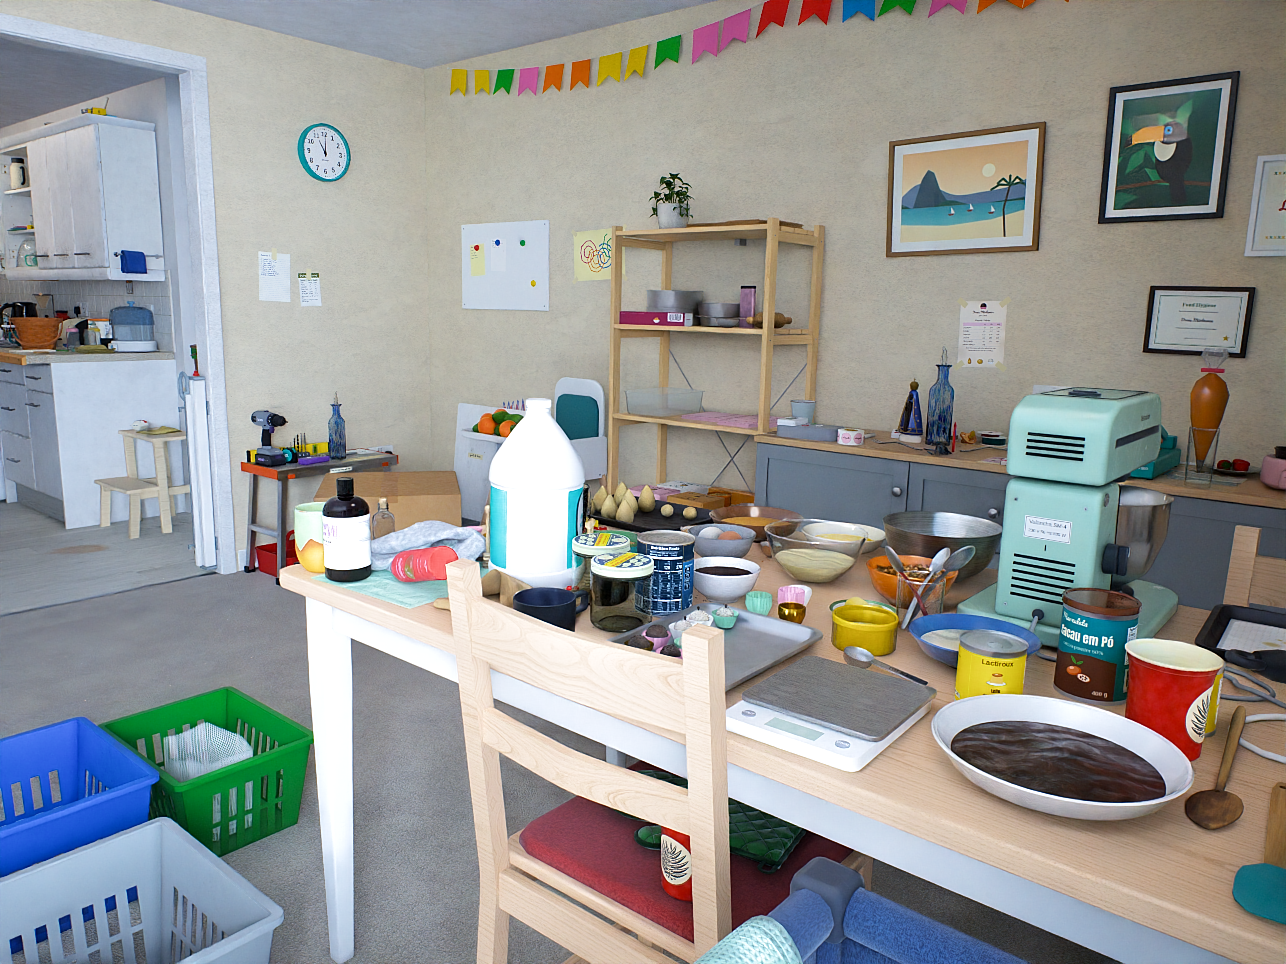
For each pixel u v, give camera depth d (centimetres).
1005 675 106.0
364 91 436.2
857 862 130.0
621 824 133.8
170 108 489.9
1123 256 271.3
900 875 203.6
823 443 291.0
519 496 146.5
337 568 151.6
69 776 208.6
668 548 137.1
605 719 119.7
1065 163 278.1
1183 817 86.5
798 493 300.0
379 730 267.3
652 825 133.7
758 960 68.0
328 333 439.0
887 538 162.9
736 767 106.9
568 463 148.3
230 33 386.3
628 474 406.2
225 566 414.5
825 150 327.3
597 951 117.9
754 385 358.6
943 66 297.5
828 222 330.0
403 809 225.9
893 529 159.1
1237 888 74.6
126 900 165.5
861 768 94.0
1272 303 249.7
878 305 321.9
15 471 530.3
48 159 520.9
